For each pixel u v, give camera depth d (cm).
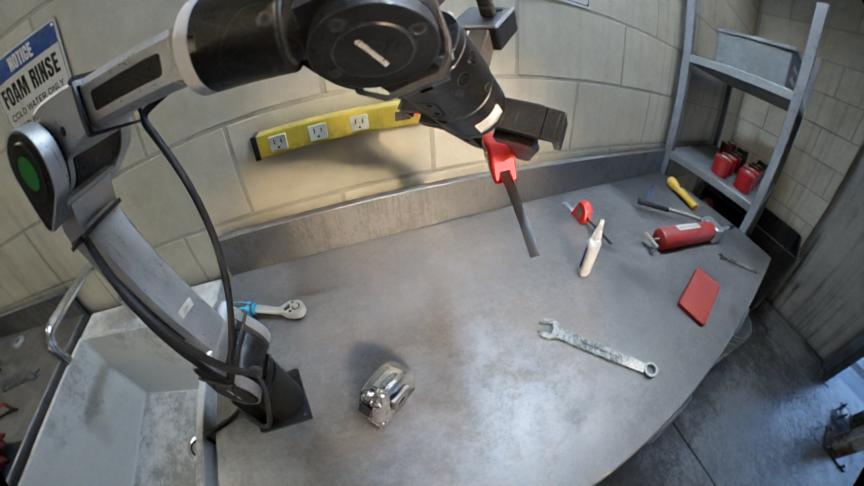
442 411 33.7
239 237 50.9
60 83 16.5
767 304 114.4
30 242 23.6
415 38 9.8
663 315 41.0
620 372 34.5
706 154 88.2
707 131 99.4
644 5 49.4
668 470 65.0
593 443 26.8
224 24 7.4
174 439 45.7
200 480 21.5
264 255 55.5
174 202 43.7
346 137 52.2
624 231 61.7
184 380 57.3
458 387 36.5
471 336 43.3
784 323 95.7
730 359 96.0
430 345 42.4
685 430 76.9
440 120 18.7
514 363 38.8
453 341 42.8
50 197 6.7
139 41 23.3
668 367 32.7
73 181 8.4
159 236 45.4
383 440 30.4
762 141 94.7
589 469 23.9
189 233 48.8
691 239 52.4
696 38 61.0
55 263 30.5
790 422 47.6
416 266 56.3
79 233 10.4
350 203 56.8
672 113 80.3
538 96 60.1
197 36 7.2
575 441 27.7
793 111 29.9
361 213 58.6
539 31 49.9
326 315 47.2
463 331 44.1
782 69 29.6
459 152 62.6
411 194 60.1
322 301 49.8
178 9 24.1
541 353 39.6
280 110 44.2
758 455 46.8
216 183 46.3
